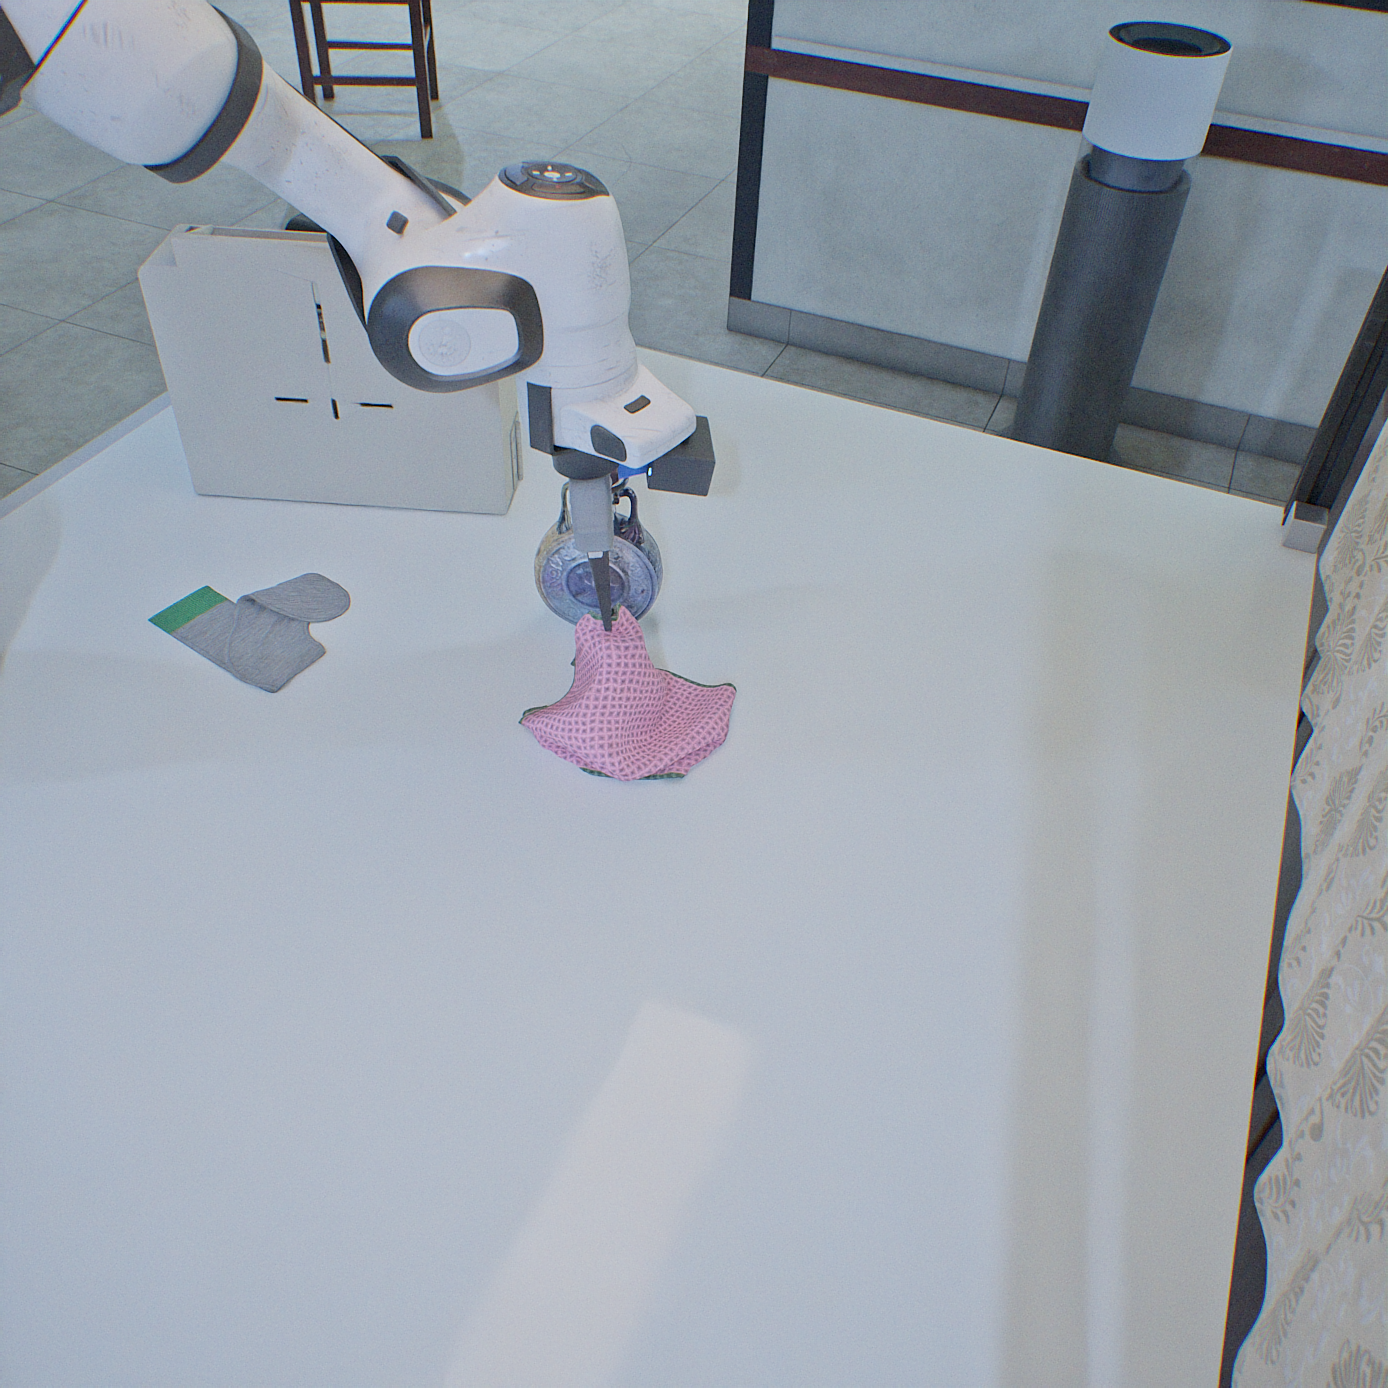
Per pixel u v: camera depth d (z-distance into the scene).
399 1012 0.919
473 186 4.268
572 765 1.107
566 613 1.221
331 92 4.812
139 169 4.257
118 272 3.696
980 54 2.906
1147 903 1.021
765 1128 0.865
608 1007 0.930
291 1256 0.789
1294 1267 0.757
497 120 4.734
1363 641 1.022
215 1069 0.880
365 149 0.870
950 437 1.532
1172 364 3.166
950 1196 0.835
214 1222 0.803
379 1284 0.779
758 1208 0.824
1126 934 0.998
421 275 0.808
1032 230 3.100
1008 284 3.205
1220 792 1.115
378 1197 0.819
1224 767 1.138
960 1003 0.945
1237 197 2.879
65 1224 0.798
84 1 0.682
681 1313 0.774
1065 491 1.456
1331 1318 0.635
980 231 3.151
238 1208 0.810
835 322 3.443
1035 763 1.132
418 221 0.858
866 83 3.031
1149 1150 0.864
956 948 0.981
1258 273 2.959
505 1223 0.810
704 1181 0.836
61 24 0.664
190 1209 0.808
